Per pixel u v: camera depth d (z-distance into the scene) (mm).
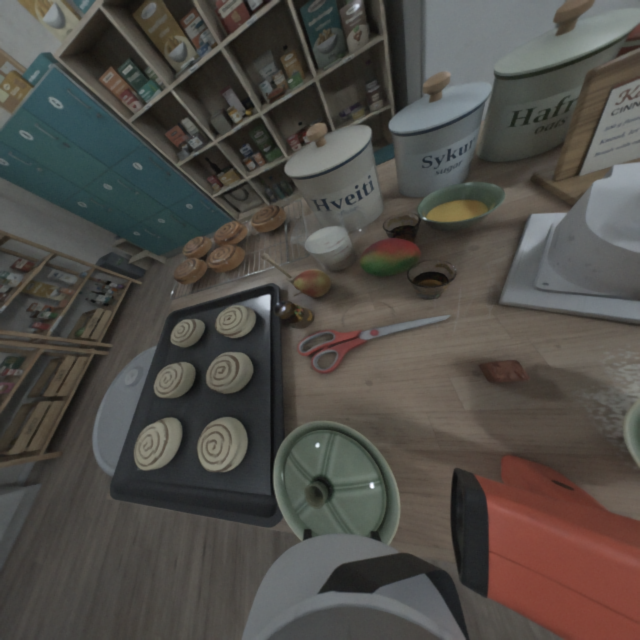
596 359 198
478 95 265
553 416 191
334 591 59
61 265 2488
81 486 1497
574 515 90
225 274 505
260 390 321
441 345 257
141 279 2944
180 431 330
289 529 228
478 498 91
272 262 341
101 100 1392
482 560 81
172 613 922
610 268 183
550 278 231
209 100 1631
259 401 313
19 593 1274
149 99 1382
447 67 1160
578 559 75
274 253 494
